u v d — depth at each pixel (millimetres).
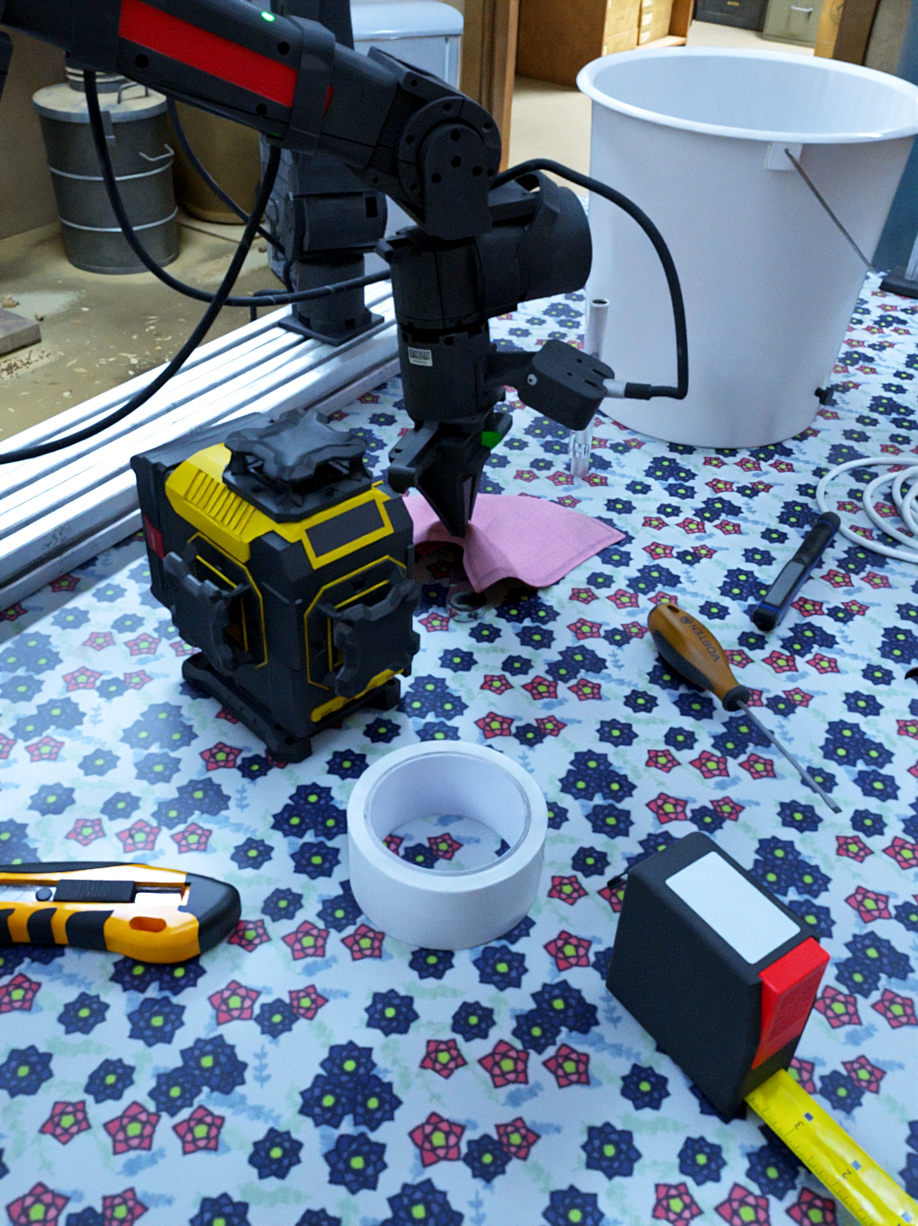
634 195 863
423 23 2715
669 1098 500
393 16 2693
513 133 4567
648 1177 472
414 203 611
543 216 645
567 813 630
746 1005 450
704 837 499
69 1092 491
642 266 889
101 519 793
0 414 2570
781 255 847
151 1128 480
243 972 541
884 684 729
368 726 678
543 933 566
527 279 661
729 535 860
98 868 559
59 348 2849
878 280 1290
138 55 525
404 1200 461
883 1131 492
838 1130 481
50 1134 476
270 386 936
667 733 685
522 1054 514
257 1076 500
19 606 755
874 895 594
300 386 935
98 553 803
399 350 689
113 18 506
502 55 3299
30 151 3387
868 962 561
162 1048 509
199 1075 499
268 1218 453
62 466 830
